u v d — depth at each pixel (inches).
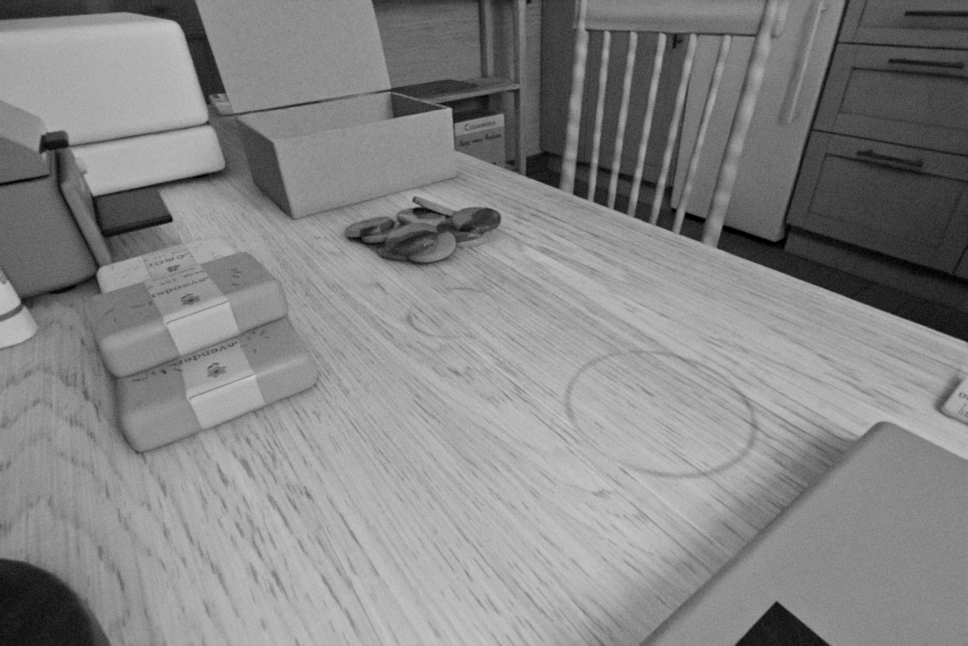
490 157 93.10
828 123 64.62
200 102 19.99
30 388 10.38
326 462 8.43
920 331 10.69
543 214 16.77
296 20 19.68
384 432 8.94
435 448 8.58
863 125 61.71
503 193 18.56
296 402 9.68
